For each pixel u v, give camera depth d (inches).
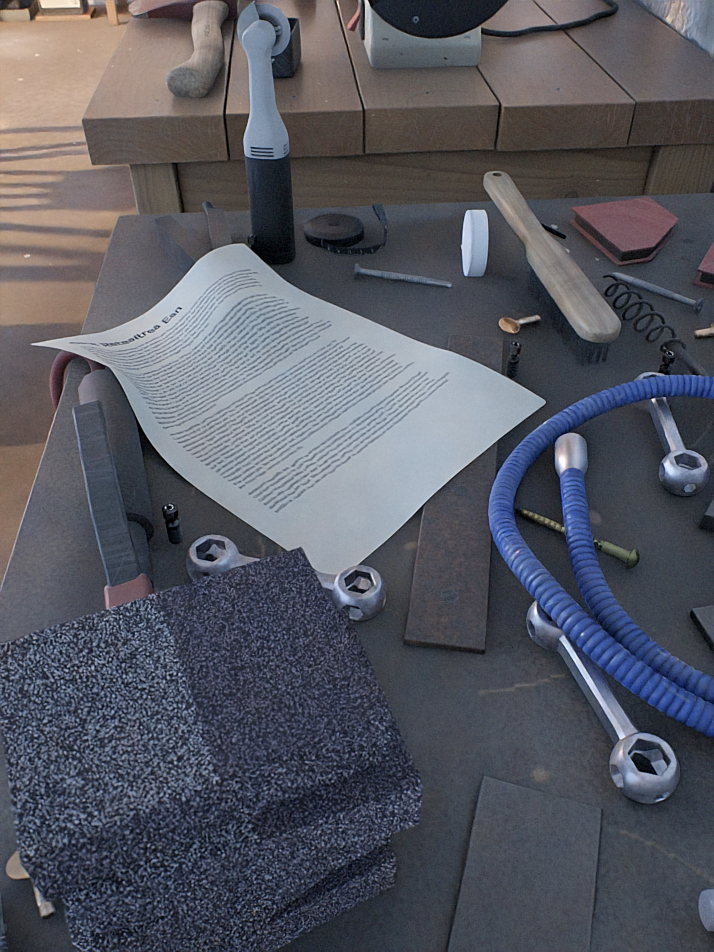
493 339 23.61
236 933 10.82
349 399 21.74
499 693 15.08
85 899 8.55
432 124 32.62
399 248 28.26
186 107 32.06
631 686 14.21
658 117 33.09
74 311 86.00
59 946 11.93
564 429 20.06
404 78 34.75
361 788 9.45
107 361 21.84
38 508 18.73
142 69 35.77
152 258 27.75
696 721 13.81
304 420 21.07
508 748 14.25
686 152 34.44
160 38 39.48
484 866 12.57
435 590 16.65
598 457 20.02
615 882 12.58
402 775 9.58
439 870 12.72
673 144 34.19
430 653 15.74
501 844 12.82
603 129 33.11
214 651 9.67
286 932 11.70
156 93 33.34
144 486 17.95
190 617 10.04
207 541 17.04
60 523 18.37
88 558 17.58
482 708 14.84
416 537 18.03
